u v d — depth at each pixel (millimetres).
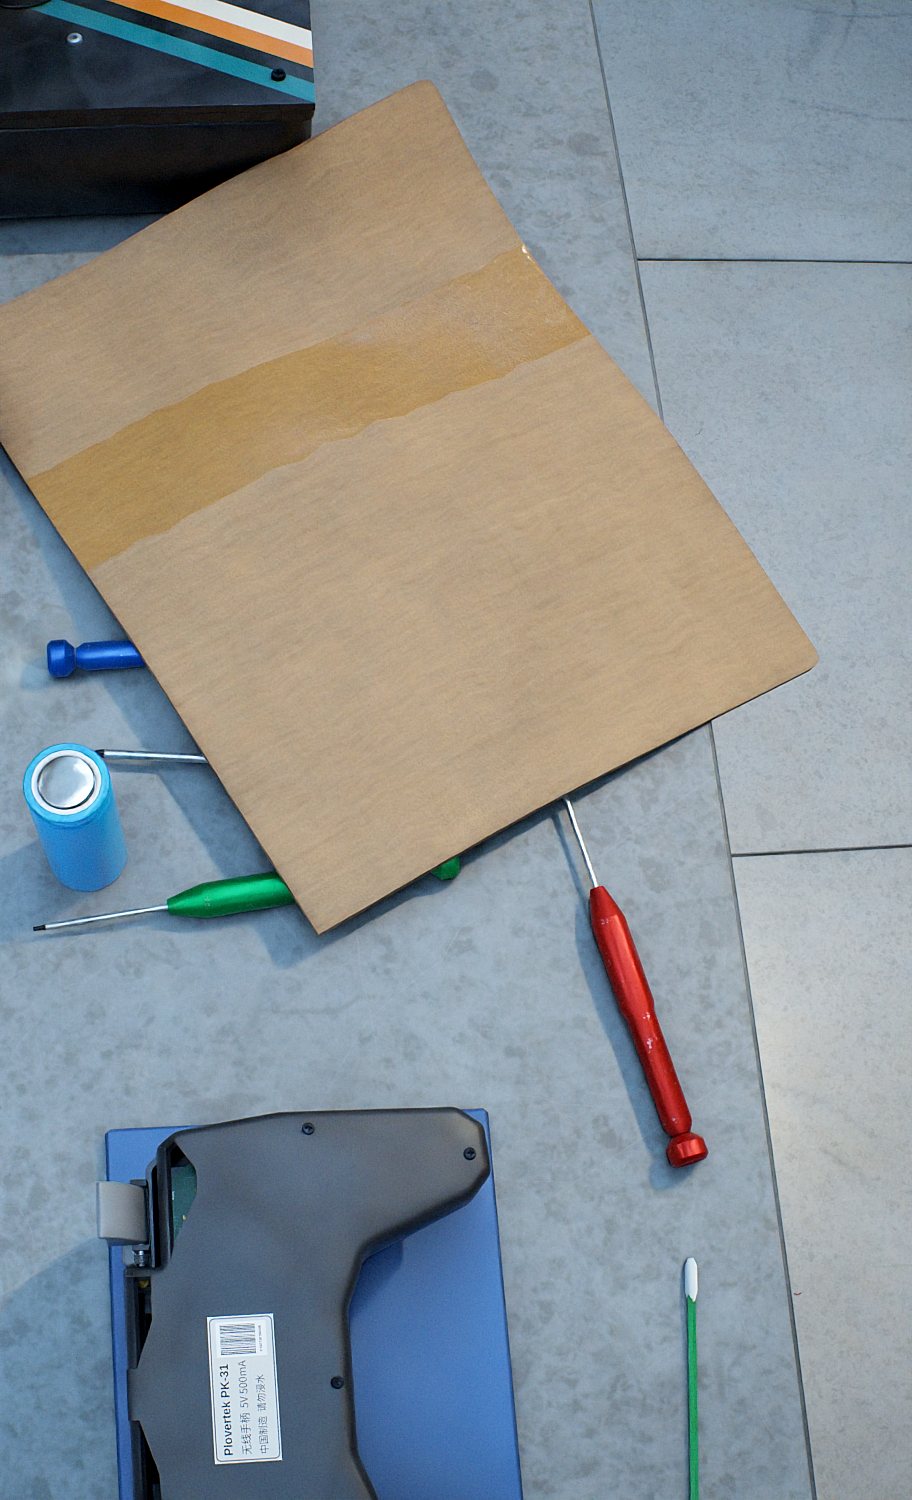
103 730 607
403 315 678
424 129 675
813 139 1758
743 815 1467
